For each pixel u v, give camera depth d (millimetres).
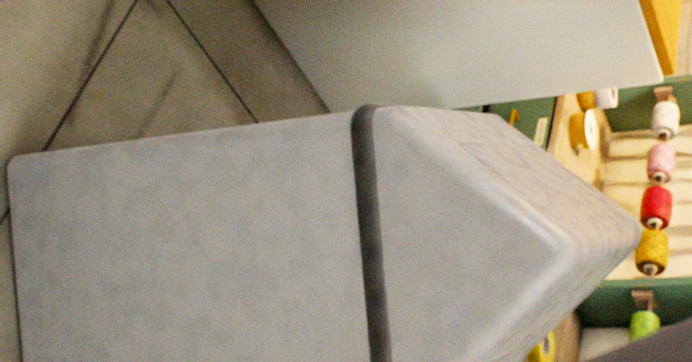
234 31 1946
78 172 1332
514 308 1042
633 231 1257
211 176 1224
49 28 1512
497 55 1972
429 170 1080
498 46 1950
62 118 1521
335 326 1146
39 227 1371
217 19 1899
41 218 1368
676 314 2071
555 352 2016
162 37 1749
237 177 1205
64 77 1532
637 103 2457
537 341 1333
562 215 1090
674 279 1997
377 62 2075
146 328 1284
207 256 1232
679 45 2731
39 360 1380
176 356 1261
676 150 2437
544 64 1961
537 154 1306
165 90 1745
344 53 2076
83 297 1336
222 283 1222
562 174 1283
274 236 1182
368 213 1111
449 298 1075
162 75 1741
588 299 2110
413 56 2033
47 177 1360
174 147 1252
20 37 1460
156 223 1269
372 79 2125
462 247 1065
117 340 1309
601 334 2176
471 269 1061
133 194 1286
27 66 1467
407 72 2079
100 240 1317
